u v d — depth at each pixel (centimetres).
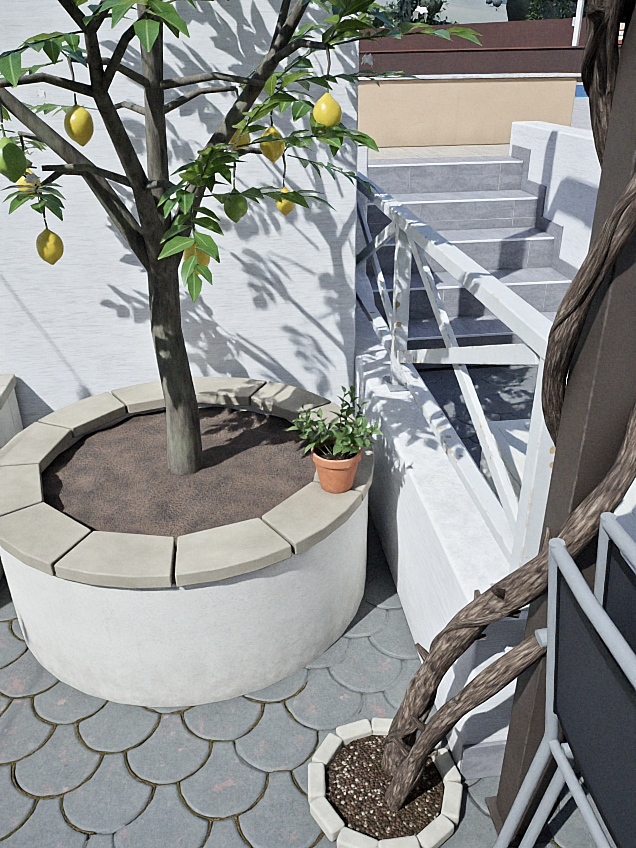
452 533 167.7
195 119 224.9
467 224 437.4
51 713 182.2
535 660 125.2
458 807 153.6
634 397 102.8
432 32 125.9
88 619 172.9
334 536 185.7
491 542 164.4
